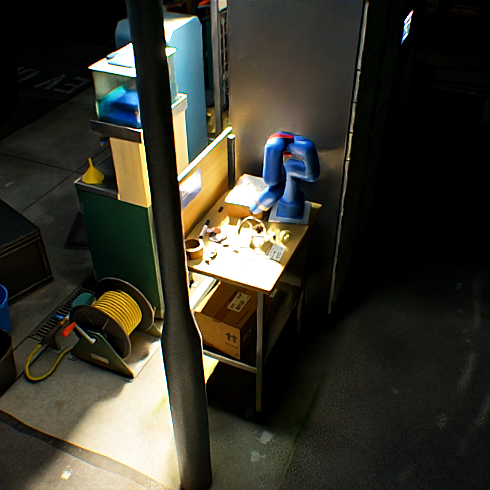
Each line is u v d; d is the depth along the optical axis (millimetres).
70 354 3242
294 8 2361
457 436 2820
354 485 2619
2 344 3107
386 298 3600
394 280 3734
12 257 3431
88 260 3902
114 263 3290
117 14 8368
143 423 2882
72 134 5373
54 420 2897
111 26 7926
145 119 1491
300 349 3268
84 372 3140
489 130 5421
